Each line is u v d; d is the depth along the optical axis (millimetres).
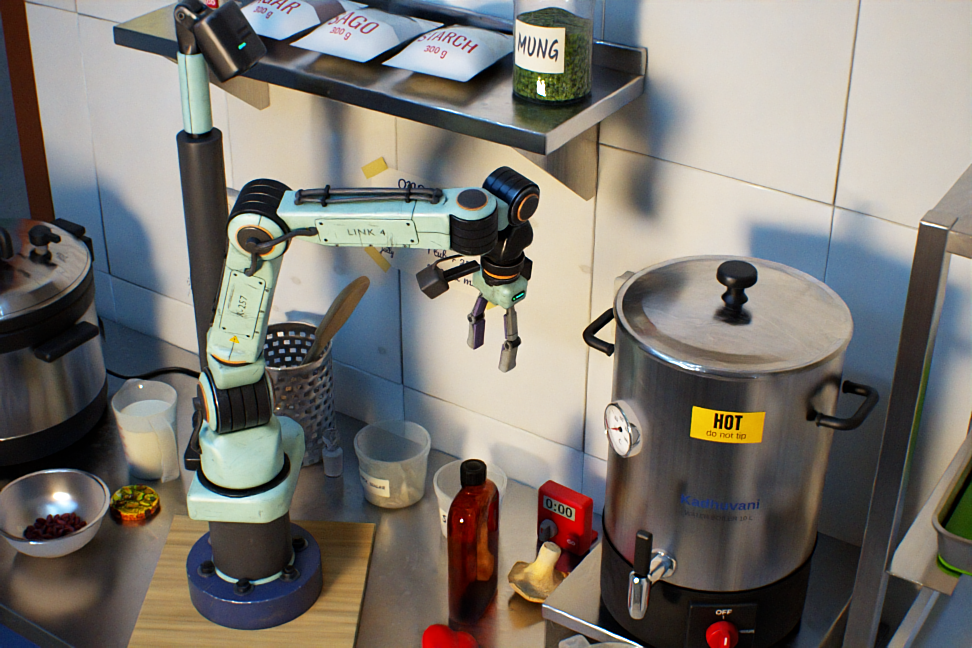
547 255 1850
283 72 1655
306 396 2011
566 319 1879
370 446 2118
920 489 1692
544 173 1796
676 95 1644
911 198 1538
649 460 1452
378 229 1427
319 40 1669
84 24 2145
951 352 1591
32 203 2413
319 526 1938
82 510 1941
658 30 1620
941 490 1376
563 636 1724
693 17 1588
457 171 1871
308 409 2158
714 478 1423
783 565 1503
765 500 1441
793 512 1469
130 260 2329
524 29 1530
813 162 1585
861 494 1742
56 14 2171
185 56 1559
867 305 1625
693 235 1716
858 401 1687
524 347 1940
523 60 1549
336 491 2023
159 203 2226
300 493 2018
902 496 1239
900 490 1224
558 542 1919
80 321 2031
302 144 2002
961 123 1470
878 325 1629
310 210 1433
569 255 1830
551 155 1638
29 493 1932
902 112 1501
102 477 2040
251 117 2034
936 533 1319
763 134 1604
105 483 2028
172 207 2213
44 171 2356
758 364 1368
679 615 1522
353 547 1901
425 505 2000
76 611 1795
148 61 2102
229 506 1692
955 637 1424
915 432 1205
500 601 1831
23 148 2361
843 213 1592
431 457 2097
